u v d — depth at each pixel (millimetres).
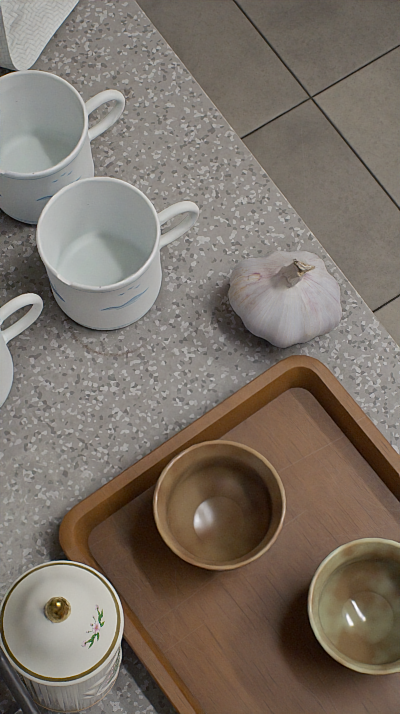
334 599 683
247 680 679
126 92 804
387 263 1738
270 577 697
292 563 699
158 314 755
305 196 1772
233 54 1848
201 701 675
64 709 662
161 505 670
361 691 677
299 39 1857
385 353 746
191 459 680
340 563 664
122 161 788
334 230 1755
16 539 710
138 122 797
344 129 1807
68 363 745
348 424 715
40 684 604
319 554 701
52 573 601
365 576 686
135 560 700
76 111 743
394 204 1770
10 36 812
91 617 586
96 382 741
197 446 676
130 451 727
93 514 697
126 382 741
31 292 760
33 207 749
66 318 754
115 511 708
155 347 748
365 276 1732
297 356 722
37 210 753
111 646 596
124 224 753
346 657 646
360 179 1781
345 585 685
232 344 748
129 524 707
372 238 1751
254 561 700
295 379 727
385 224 1758
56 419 733
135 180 784
